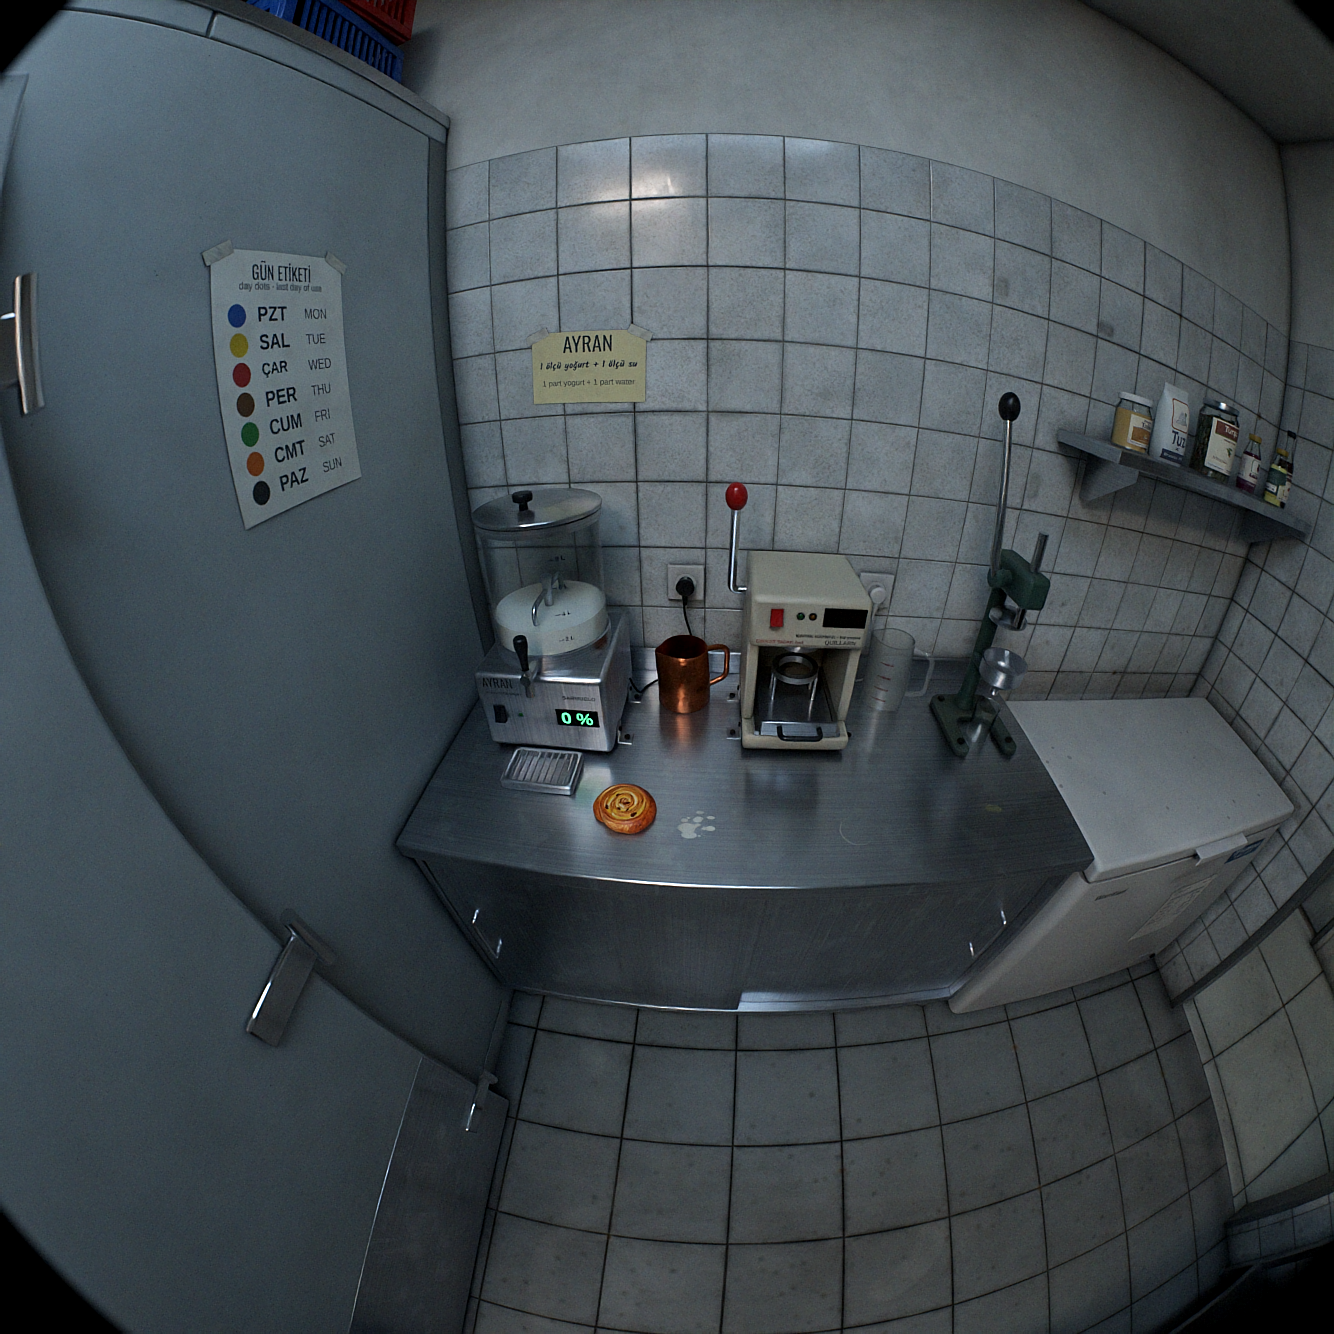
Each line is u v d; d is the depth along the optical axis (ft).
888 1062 3.470
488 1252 1.831
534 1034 3.833
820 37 1.558
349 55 0.925
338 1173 1.083
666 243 2.532
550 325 2.851
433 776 3.072
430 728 3.104
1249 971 2.691
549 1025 3.932
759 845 2.668
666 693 3.638
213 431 1.233
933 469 3.154
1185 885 2.532
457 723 3.493
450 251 2.550
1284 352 1.790
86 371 0.604
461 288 2.701
